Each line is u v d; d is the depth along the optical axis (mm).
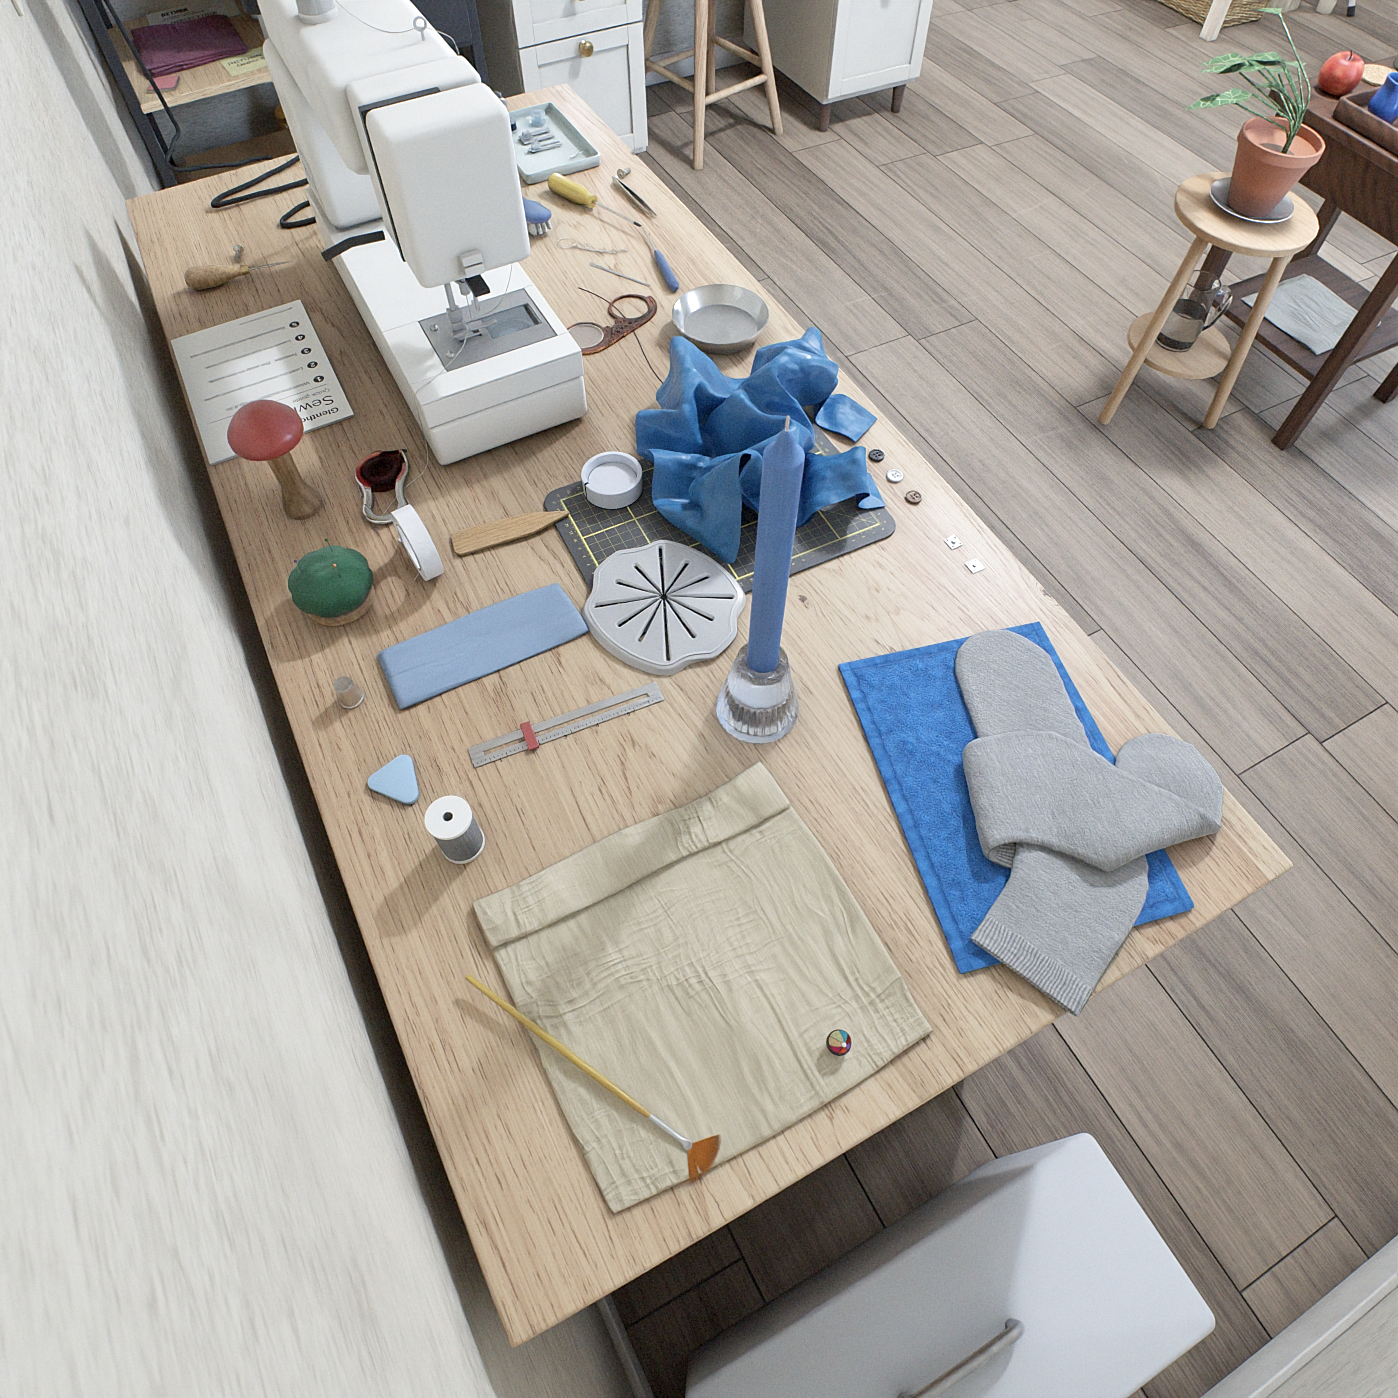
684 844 634
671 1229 514
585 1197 523
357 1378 329
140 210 1067
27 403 458
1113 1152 1206
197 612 643
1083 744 670
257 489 819
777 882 623
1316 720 1562
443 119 615
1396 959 1340
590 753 677
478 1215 518
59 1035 245
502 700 701
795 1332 813
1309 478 1872
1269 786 1494
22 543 373
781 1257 1143
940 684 705
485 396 787
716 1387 790
